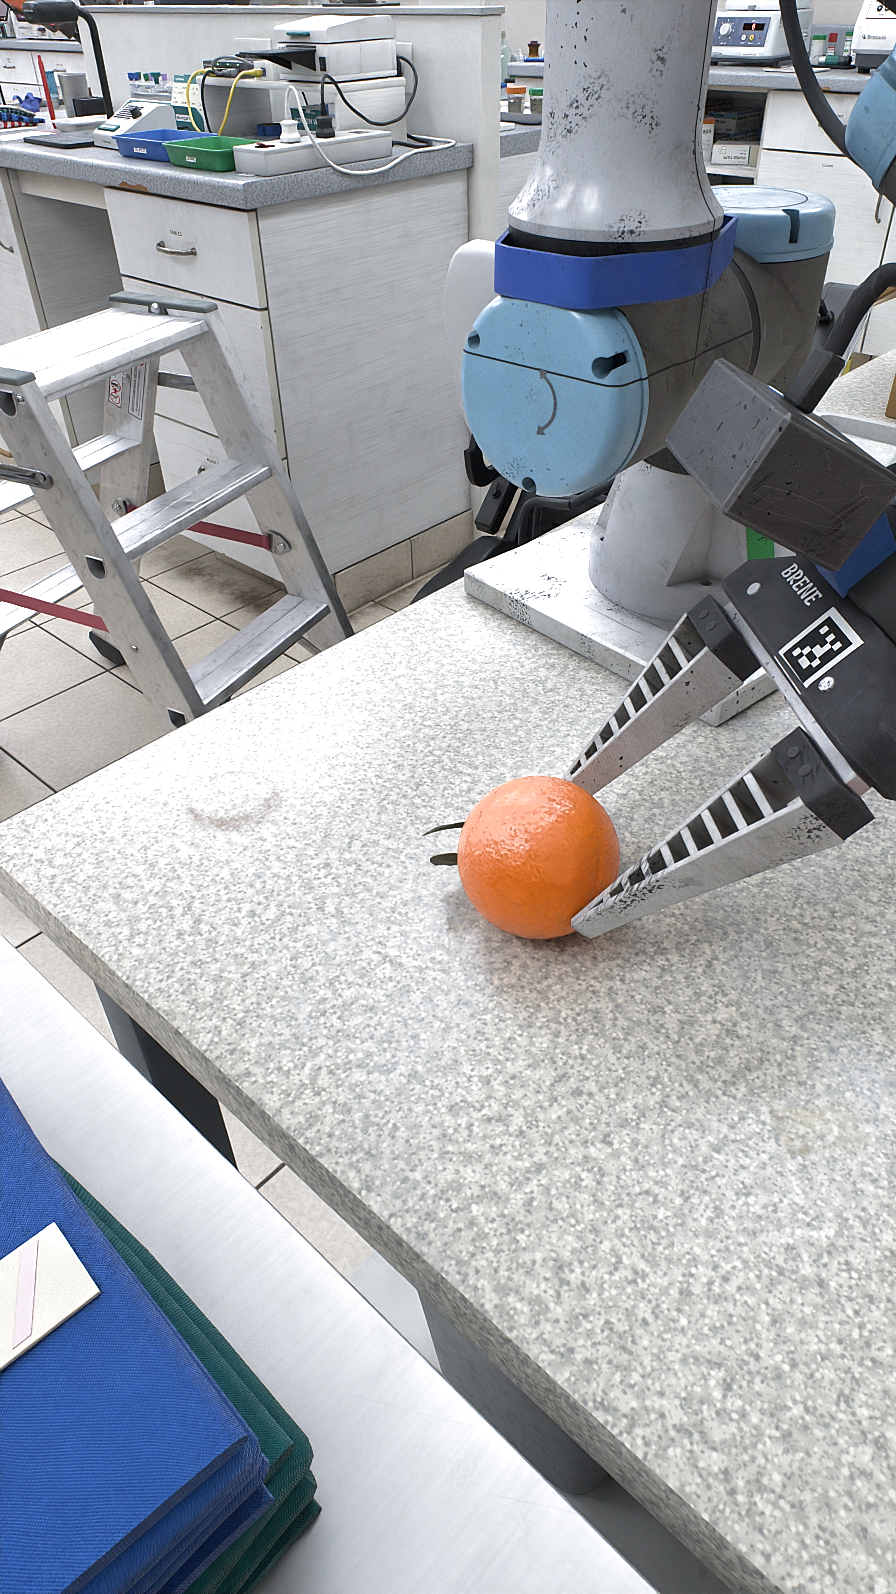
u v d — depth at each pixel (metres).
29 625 2.353
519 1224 0.322
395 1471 0.235
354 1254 1.183
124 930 0.424
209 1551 0.187
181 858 0.459
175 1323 0.224
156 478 2.844
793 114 3.278
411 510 2.391
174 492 1.613
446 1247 0.316
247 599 2.431
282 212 1.805
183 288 1.983
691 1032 0.378
